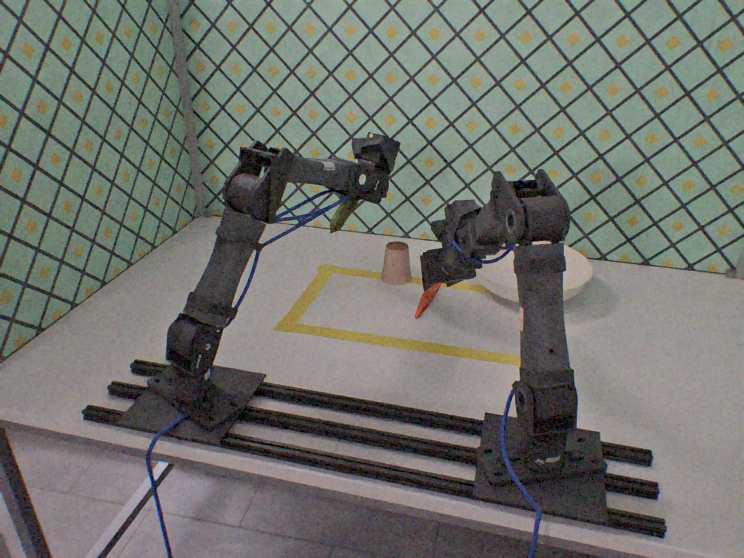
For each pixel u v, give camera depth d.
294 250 1.666
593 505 0.872
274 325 1.333
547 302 0.885
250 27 1.576
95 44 1.346
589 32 1.385
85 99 1.338
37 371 1.181
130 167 1.519
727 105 1.382
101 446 1.079
